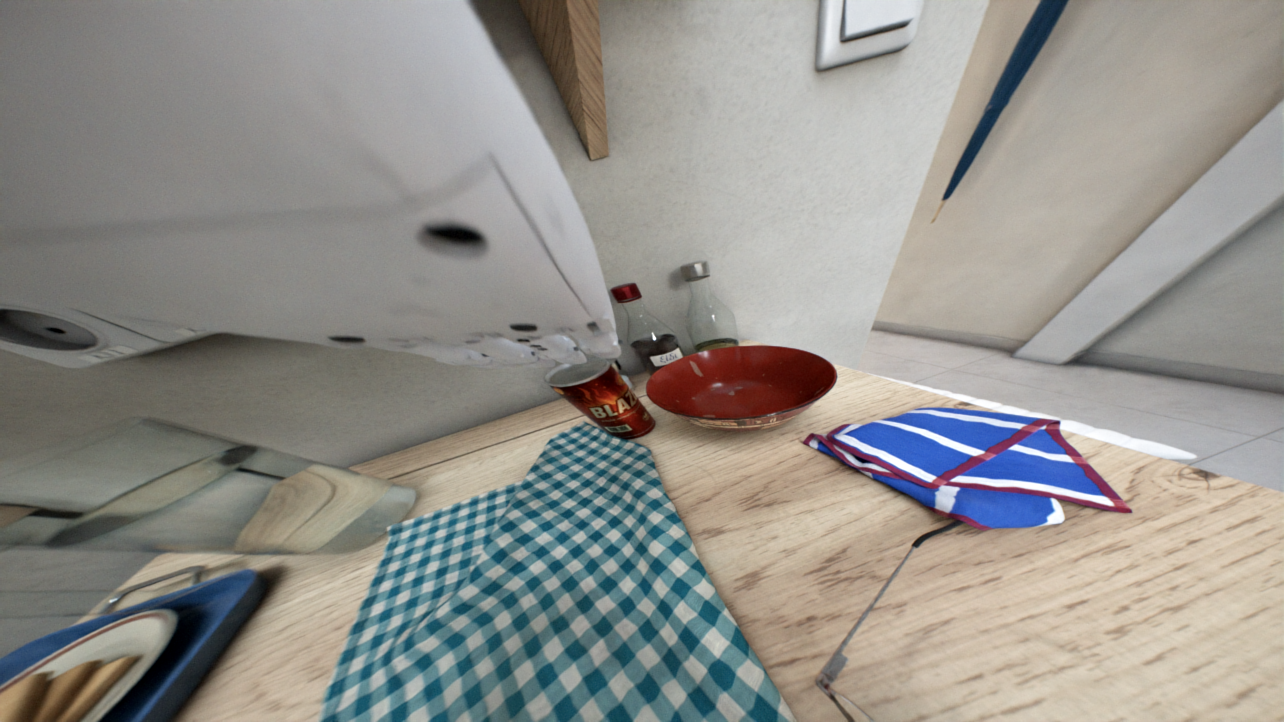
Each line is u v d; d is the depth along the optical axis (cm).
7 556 26.4
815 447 20.6
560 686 12.9
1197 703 8.9
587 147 20.1
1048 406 84.9
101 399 23.7
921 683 10.5
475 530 22.3
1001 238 90.9
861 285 39.7
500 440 33.5
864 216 31.5
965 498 14.6
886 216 32.4
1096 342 90.6
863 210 30.9
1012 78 67.2
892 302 133.2
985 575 12.7
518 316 5.4
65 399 23.0
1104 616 10.8
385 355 27.8
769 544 16.1
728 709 10.5
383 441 36.1
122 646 20.3
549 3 13.6
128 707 17.0
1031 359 102.5
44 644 21.9
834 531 15.8
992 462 15.8
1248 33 49.8
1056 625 10.9
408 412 33.8
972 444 16.7
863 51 20.5
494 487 26.4
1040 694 9.7
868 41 20.2
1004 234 89.7
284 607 20.7
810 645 12.1
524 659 14.1
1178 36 53.9
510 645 14.9
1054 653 10.4
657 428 27.9
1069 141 70.1
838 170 26.9
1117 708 9.1
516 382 35.1
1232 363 74.0
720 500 19.3
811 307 40.2
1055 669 10.1
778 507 17.8
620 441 27.0
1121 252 75.4
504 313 5.1
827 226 31.1
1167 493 13.6
